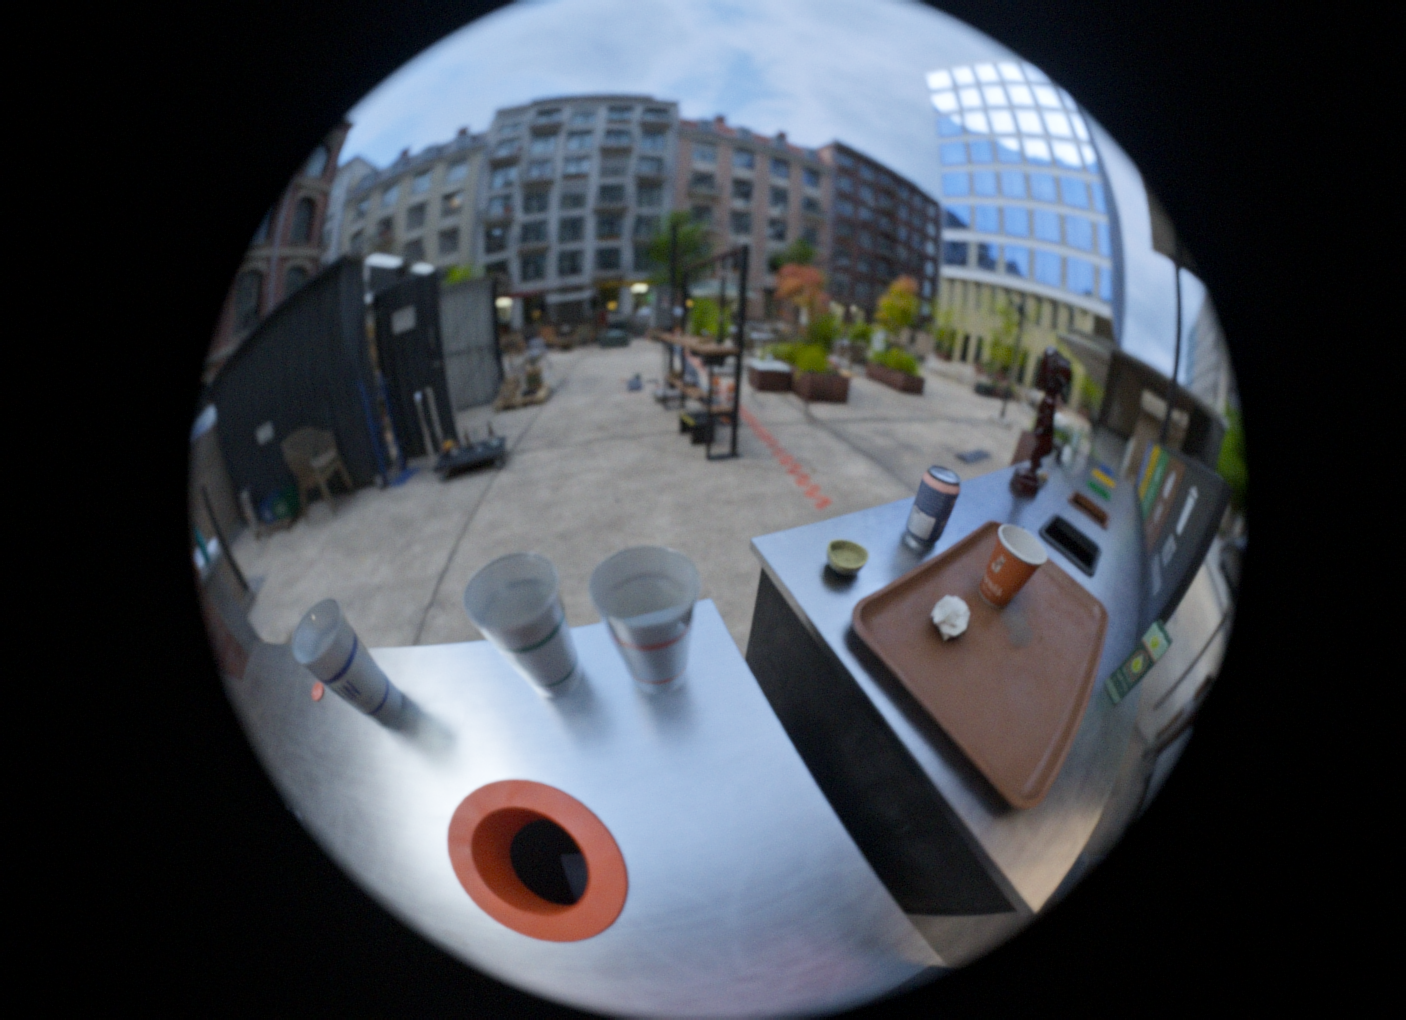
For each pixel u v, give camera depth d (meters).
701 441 3.212
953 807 0.142
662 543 1.933
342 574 1.253
